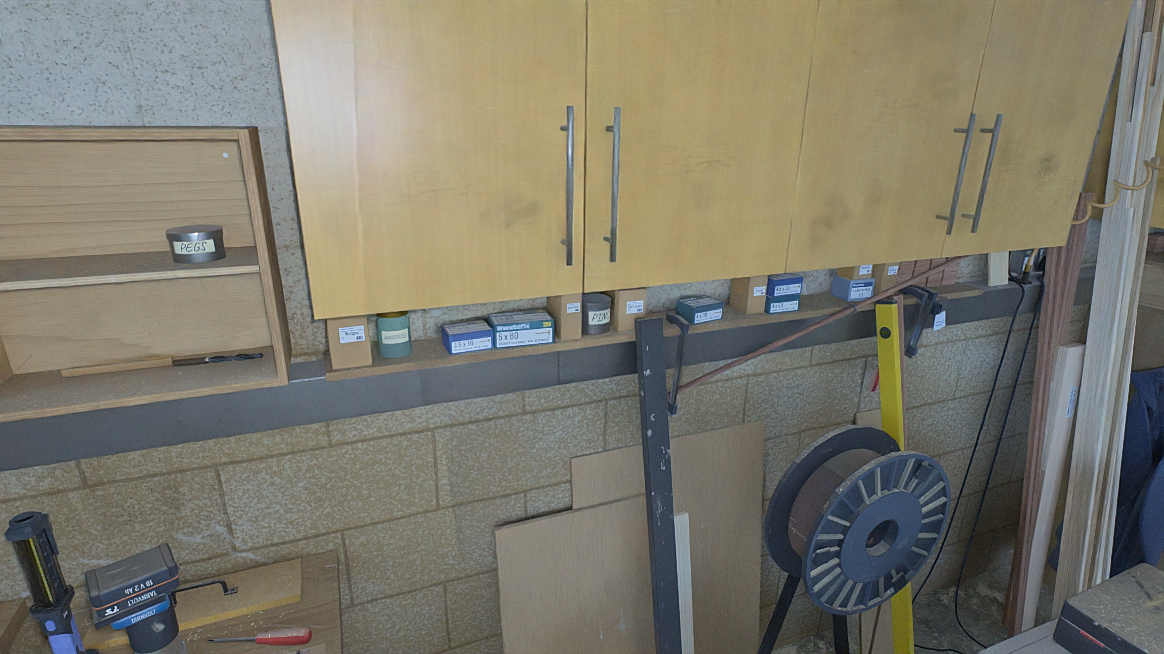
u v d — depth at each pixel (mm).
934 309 1794
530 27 962
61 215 1066
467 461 1527
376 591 1545
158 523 1295
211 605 1270
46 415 993
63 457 1101
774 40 1128
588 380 1468
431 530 1550
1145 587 1178
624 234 1137
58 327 1115
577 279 1129
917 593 2315
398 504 1492
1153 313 2137
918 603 2476
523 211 1051
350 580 1508
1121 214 1917
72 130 894
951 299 1866
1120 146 1896
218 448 1293
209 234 1049
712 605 1910
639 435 1705
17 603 1226
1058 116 1474
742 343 1611
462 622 1677
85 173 1060
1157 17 1791
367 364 1240
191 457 1278
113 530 1266
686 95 1097
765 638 1696
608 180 1092
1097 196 2061
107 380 1092
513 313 1394
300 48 857
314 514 1419
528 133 1013
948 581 2562
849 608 1503
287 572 1364
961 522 2458
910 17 1225
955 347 2102
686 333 1463
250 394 1188
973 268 2010
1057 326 2047
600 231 1117
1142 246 1899
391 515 1495
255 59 1106
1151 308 2141
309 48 861
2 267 1005
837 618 1796
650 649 1810
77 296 1111
